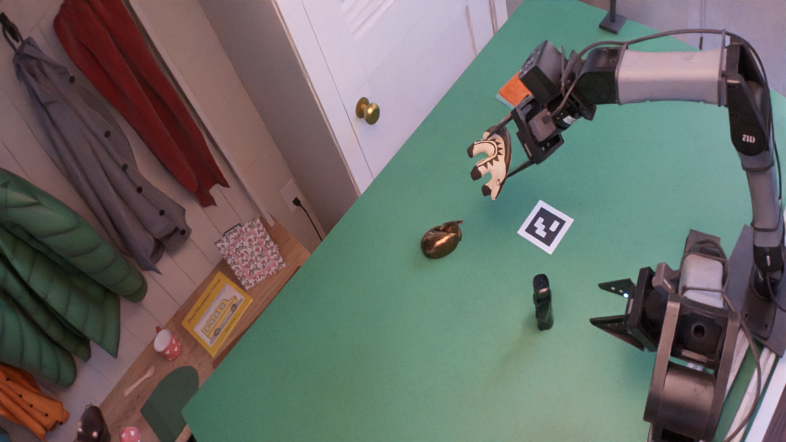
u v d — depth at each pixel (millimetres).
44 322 1423
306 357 1225
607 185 1210
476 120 1444
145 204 1545
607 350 1021
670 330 555
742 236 1002
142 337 1903
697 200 1118
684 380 544
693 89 728
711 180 1130
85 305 1526
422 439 1045
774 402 852
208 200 1830
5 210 1194
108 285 1546
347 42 1344
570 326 1069
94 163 1392
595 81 827
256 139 1967
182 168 1635
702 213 1099
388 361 1155
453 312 1166
